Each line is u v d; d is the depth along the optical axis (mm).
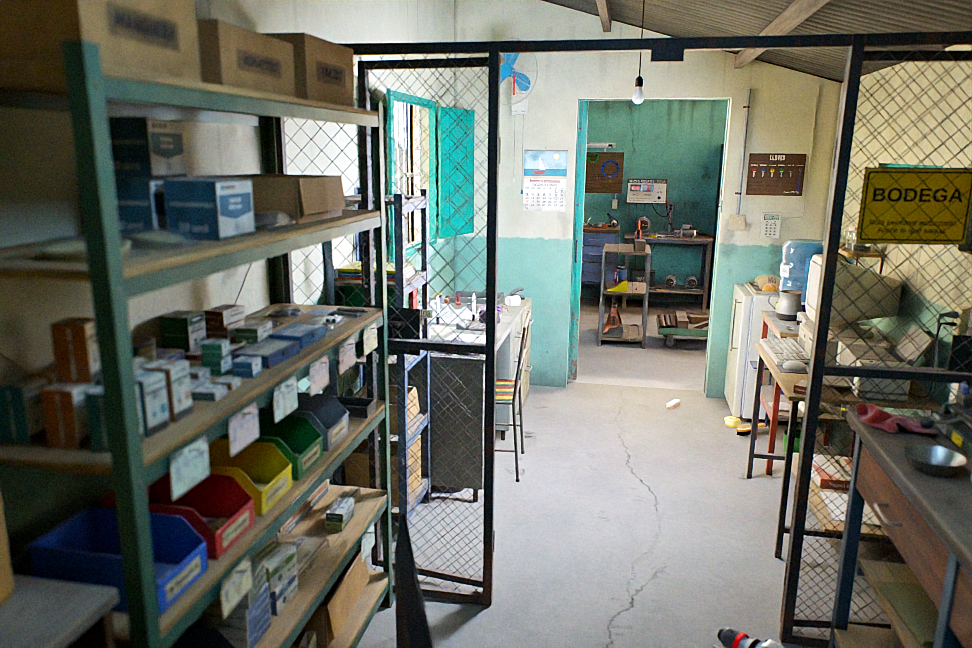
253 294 2512
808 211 4877
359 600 2647
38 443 1379
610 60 4897
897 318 3488
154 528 1585
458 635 2666
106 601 1265
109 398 1242
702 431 4643
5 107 1489
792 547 2560
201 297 2205
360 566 2649
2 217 1495
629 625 2734
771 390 4354
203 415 1530
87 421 1372
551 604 2854
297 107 1823
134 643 1353
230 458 1992
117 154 1614
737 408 4776
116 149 1611
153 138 1615
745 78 4768
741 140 4856
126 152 1611
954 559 1653
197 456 1454
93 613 1235
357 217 2267
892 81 3747
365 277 2769
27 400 1358
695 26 4280
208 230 1614
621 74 4904
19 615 1218
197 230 1619
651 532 3402
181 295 2105
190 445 1428
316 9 2881
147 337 1767
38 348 1604
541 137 5094
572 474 4002
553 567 3107
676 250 8546
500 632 2685
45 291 1615
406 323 2660
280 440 1993
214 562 1614
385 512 2770
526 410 4982
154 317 1991
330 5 3009
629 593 2931
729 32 4126
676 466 4120
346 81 2266
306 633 2321
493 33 4999
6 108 1491
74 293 1699
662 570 3095
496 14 4968
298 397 2373
